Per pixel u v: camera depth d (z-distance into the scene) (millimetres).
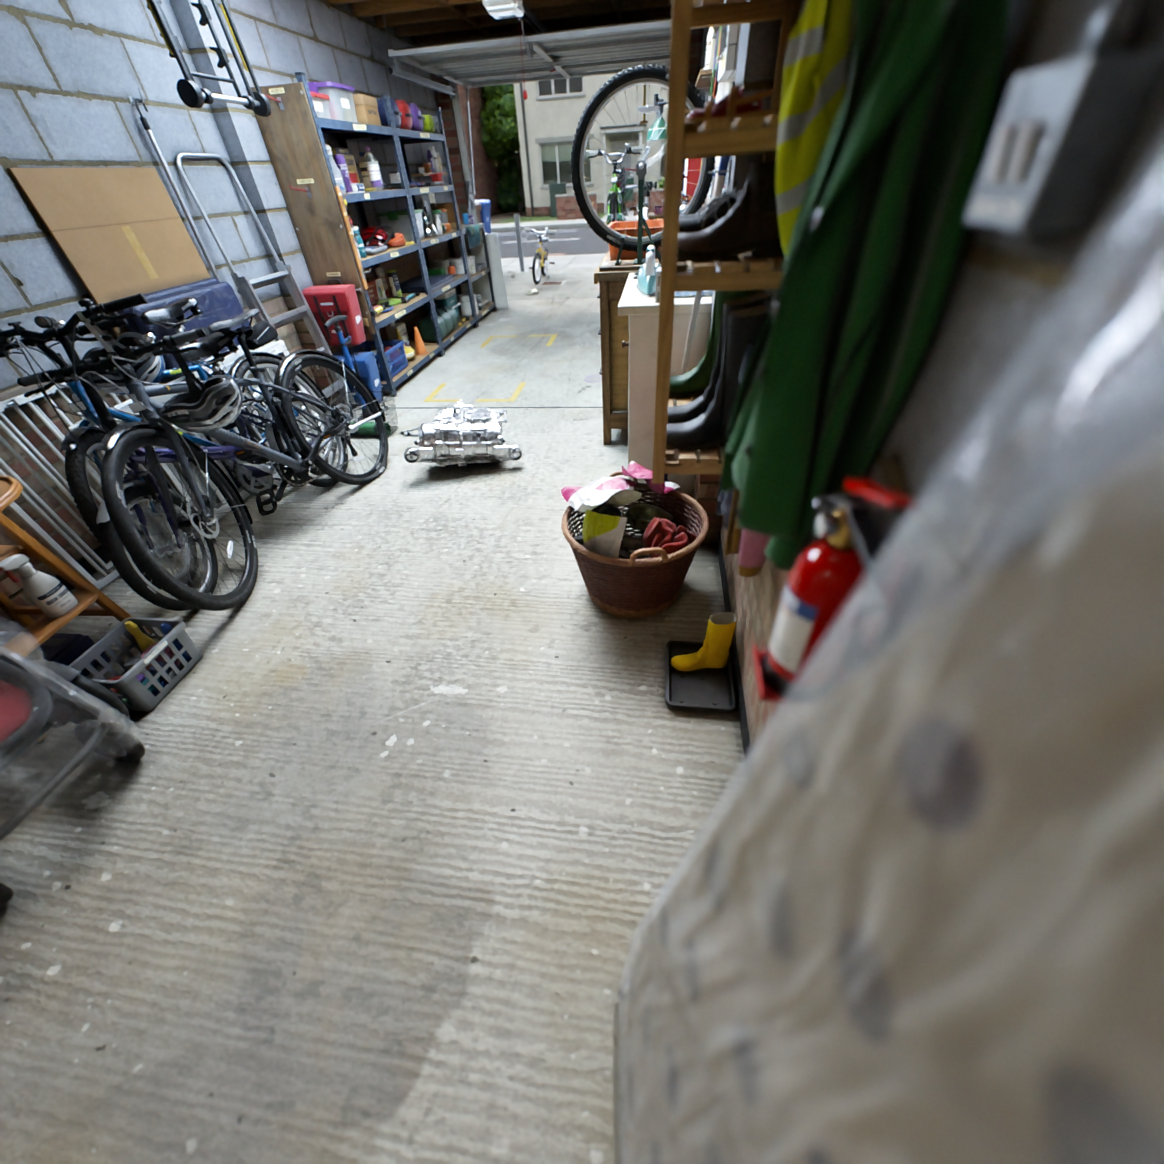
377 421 2944
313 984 1037
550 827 1259
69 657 1673
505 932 1089
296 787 1382
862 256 535
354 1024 984
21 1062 967
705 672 1610
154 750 1500
